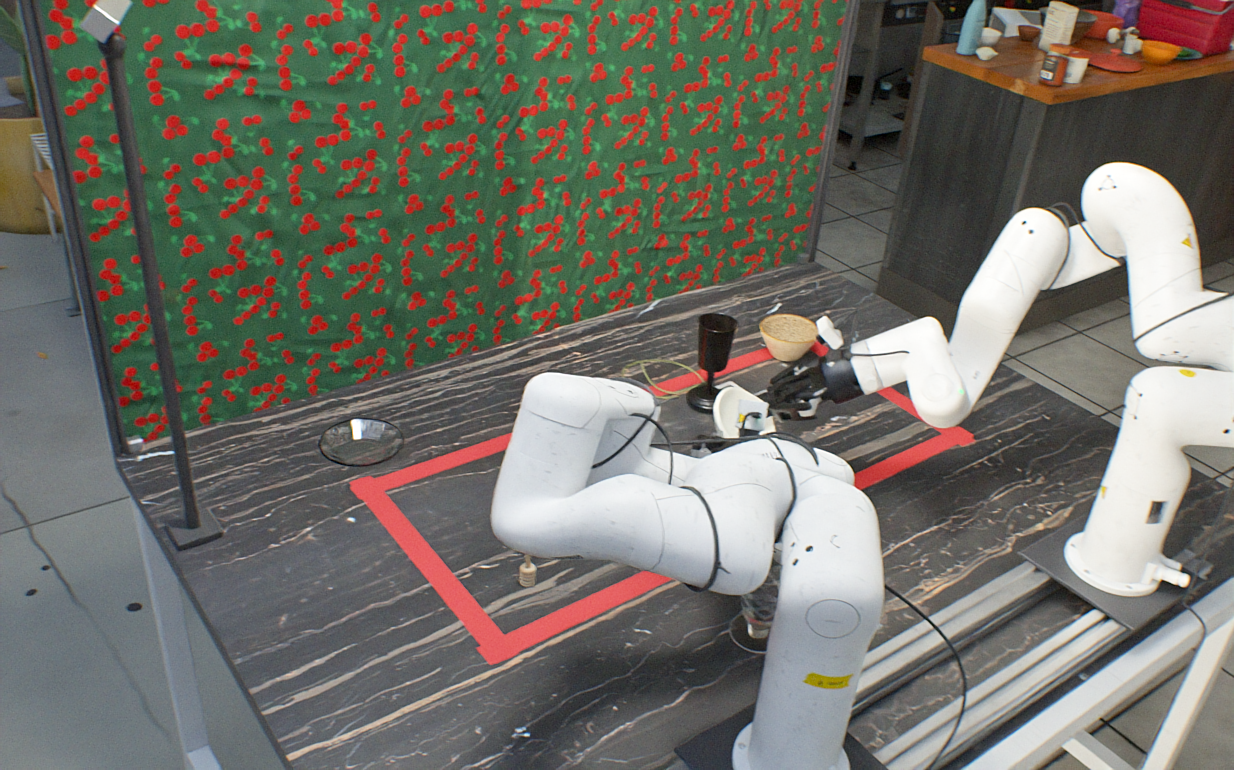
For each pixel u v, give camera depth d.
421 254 1.816
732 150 2.144
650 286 2.180
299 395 1.799
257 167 1.577
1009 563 1.587
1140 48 3.929
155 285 1.301
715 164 2.133
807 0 2.080
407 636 1.370
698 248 2.214
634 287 2.154
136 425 1.648
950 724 1.275
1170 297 1.394
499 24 1.707
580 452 1.058
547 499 1.052
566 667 1.347
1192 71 3.854
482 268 1.906
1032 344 4.009
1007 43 3.921
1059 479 1.780
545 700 1.300
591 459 1.077
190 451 1.659
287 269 1.680
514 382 1.900
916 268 4.058
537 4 1.731
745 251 2.305
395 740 1.233
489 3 1.680
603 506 1.006
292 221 1.649
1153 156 4.031
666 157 2.047
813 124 2.251
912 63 6.378
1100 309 4.308
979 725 1.272
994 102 3.606
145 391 1.632
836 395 1.580
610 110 1.916
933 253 3.975
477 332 1.966
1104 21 4.184
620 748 1.249
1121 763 2.094
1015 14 4.815
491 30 1.703
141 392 1.629
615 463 1.153
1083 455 1.847
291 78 1.547
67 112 1.392
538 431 1.049
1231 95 4.163
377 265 1.775
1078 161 3.747
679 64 1.963
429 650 1.353
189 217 1.550
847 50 2.181
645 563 1.018
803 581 1.005
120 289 1.538
